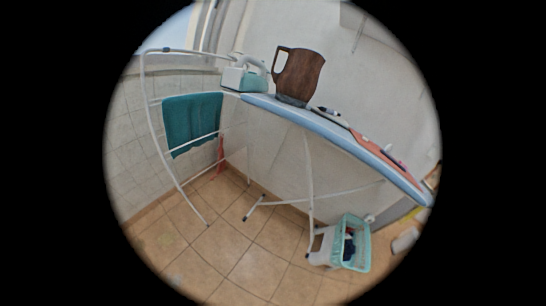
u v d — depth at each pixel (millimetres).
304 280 448
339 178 588
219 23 349
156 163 478
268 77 435
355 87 361
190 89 486
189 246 456
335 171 585
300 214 901
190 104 328
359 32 198
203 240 530
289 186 820
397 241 597
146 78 240
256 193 994
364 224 568
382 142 385
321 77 416
